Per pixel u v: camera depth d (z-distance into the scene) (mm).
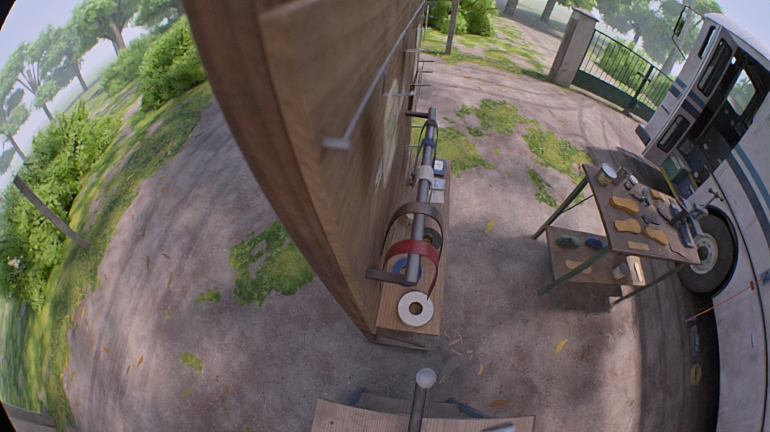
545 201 1977
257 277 1470
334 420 476
